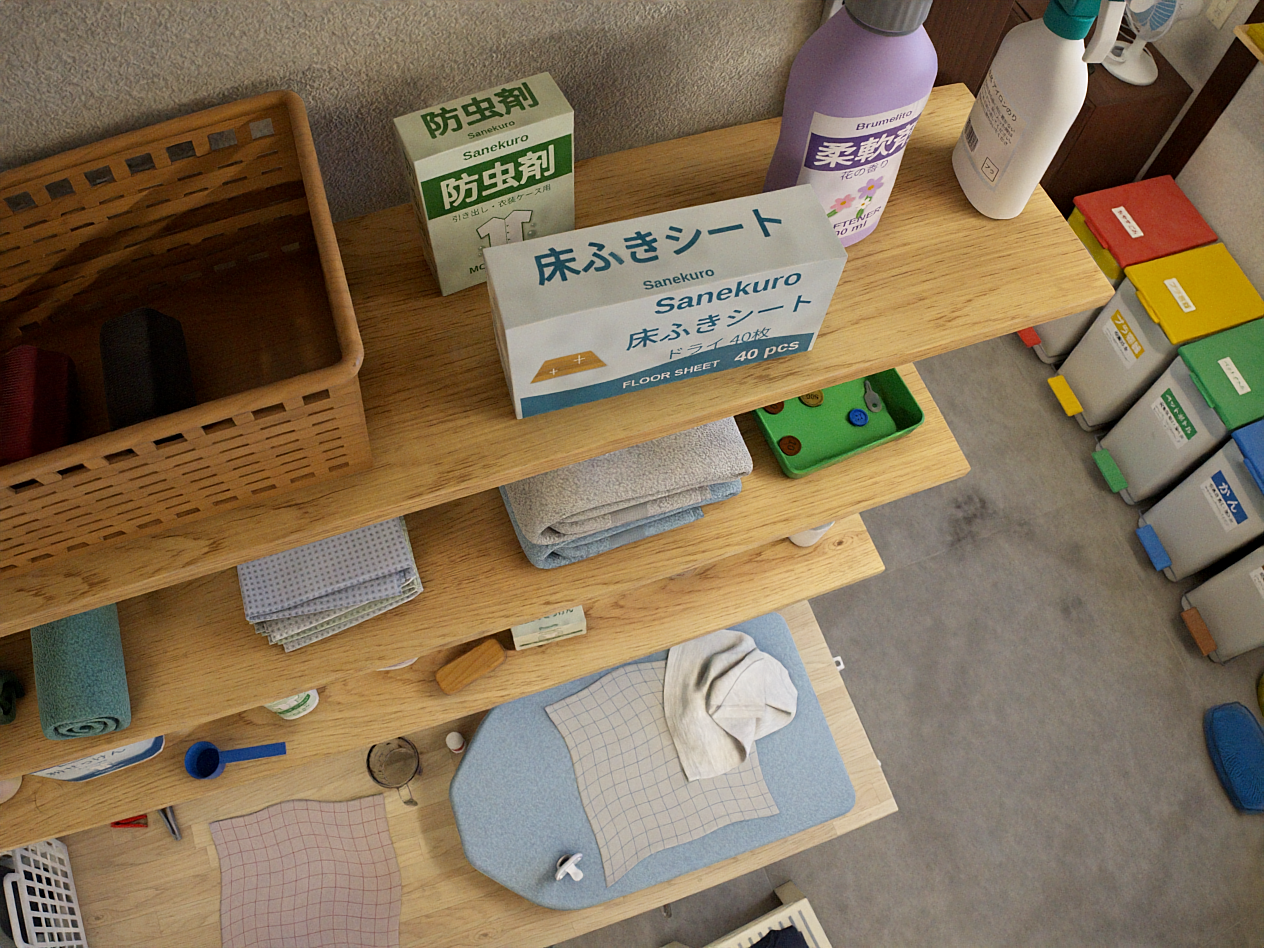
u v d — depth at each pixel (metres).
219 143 0.586
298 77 0.565
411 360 0.621
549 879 1.333
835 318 0.647
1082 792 2.293
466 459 0.589
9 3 0.441
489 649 1.146
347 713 1.136
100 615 0.799
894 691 2.410
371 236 0.668
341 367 0.452
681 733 1.422
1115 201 2.460
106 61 0.499
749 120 0.750
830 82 0.525
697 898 2.167
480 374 0.617
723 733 1.420
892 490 0.944
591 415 0.606
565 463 0.603
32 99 0.499
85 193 0.541
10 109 0.498
